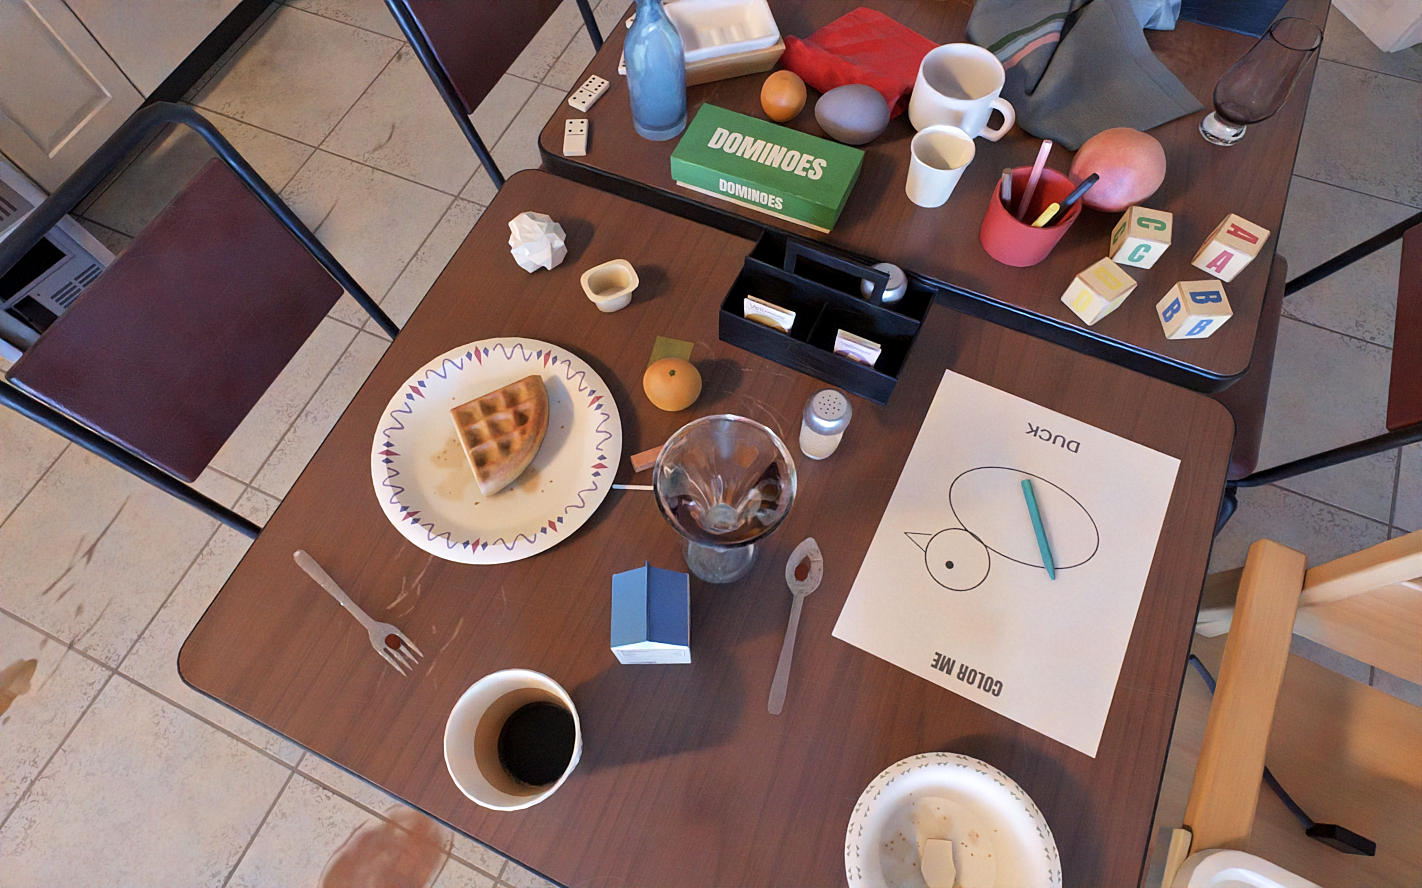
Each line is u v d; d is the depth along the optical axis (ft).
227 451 5.086
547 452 2.306
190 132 6.238
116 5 5.451
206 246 2.730
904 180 2.667
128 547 4.845
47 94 5.271
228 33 6.552
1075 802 1.887
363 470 2.306
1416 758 2.509
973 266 2.517
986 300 2.472
